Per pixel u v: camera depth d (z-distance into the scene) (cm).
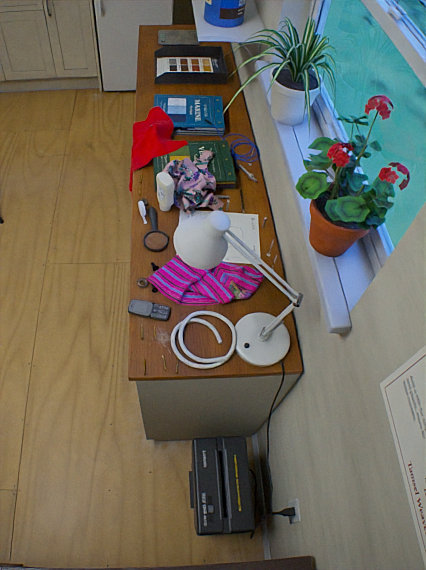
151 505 177.1
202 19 159.4
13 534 167.5
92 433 195.0
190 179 155.0
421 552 61.0
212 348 126.2
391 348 75.3
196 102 188.5
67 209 275.0
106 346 221.3
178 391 131.7
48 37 308.8
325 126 128.3
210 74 200.9
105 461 187.7
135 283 138.7
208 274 139.0
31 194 282.2
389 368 75.8
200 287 135.9
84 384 209.0
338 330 92.8
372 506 79.3
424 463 62.3
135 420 199.3
